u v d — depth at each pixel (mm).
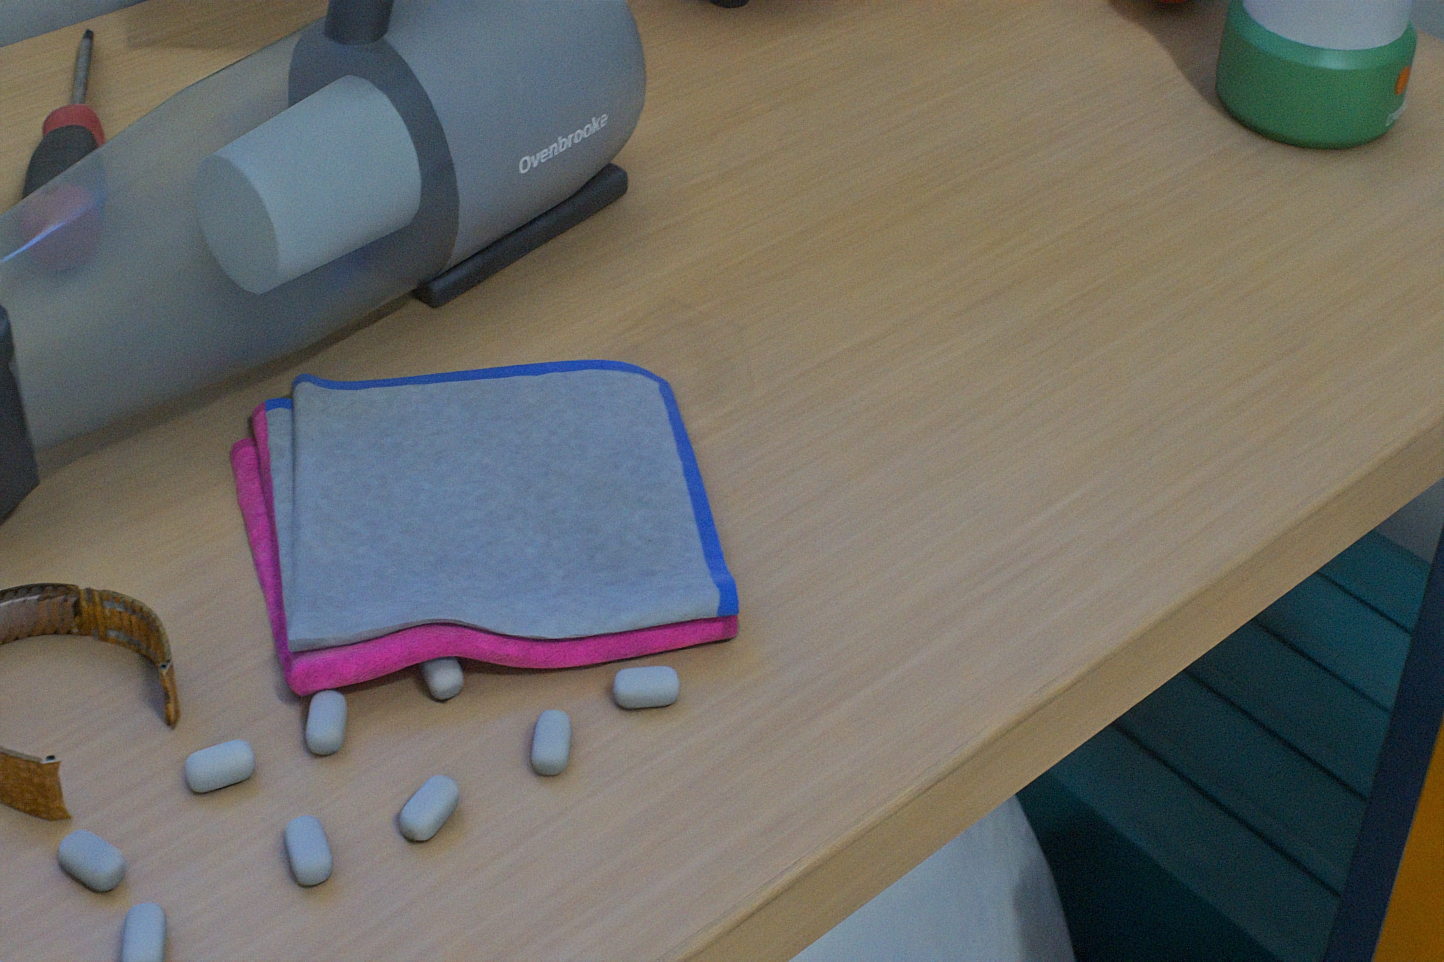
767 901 633
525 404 793
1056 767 1594
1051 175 966
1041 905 1279
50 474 773
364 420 781
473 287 878
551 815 652
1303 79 973
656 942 615
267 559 733
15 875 626
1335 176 975
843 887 661
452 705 688
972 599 737
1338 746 1618
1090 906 1589
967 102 1017
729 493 778
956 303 882
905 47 1060
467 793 658
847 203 941
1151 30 1084
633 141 977
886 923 1129
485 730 680
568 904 625
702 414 815
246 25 1053
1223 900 1498
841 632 722
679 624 705
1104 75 1044
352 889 627
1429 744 1164
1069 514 776
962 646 718
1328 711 1648
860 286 889
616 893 629
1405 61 981
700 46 1053
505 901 625
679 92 1015
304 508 733
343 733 668
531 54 841
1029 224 932
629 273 890
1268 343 867
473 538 731
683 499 753
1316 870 1514
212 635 710
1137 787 1577
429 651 679
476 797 657
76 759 663
